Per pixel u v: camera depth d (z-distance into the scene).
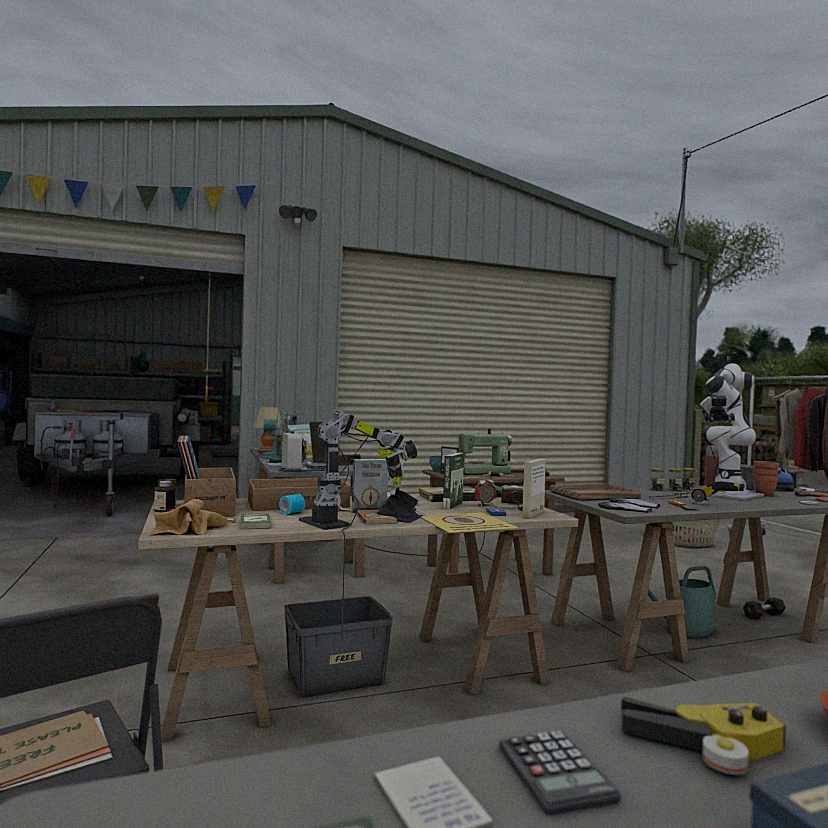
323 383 5.797
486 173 6.255
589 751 0.954
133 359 13.299
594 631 3.365
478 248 6.308
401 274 6.141
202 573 2.222
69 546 4.767
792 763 0.940
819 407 5.088
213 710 2.418
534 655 2.734
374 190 5.913
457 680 2.737
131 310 13.373
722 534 5.951
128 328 13.363
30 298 12.559
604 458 7.038
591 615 3.612
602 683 2.752
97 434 6.079
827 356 18.028
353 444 6.025
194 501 2.306
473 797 0.837
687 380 7.284
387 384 6.123
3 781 1.257
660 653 3.104
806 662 3.046
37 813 0.779
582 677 2.805
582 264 6.742
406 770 0.881
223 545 2.215
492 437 4.459
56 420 6.162
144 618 1.341
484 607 2.664
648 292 7.057
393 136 5.908
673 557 2.959
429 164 6.097
